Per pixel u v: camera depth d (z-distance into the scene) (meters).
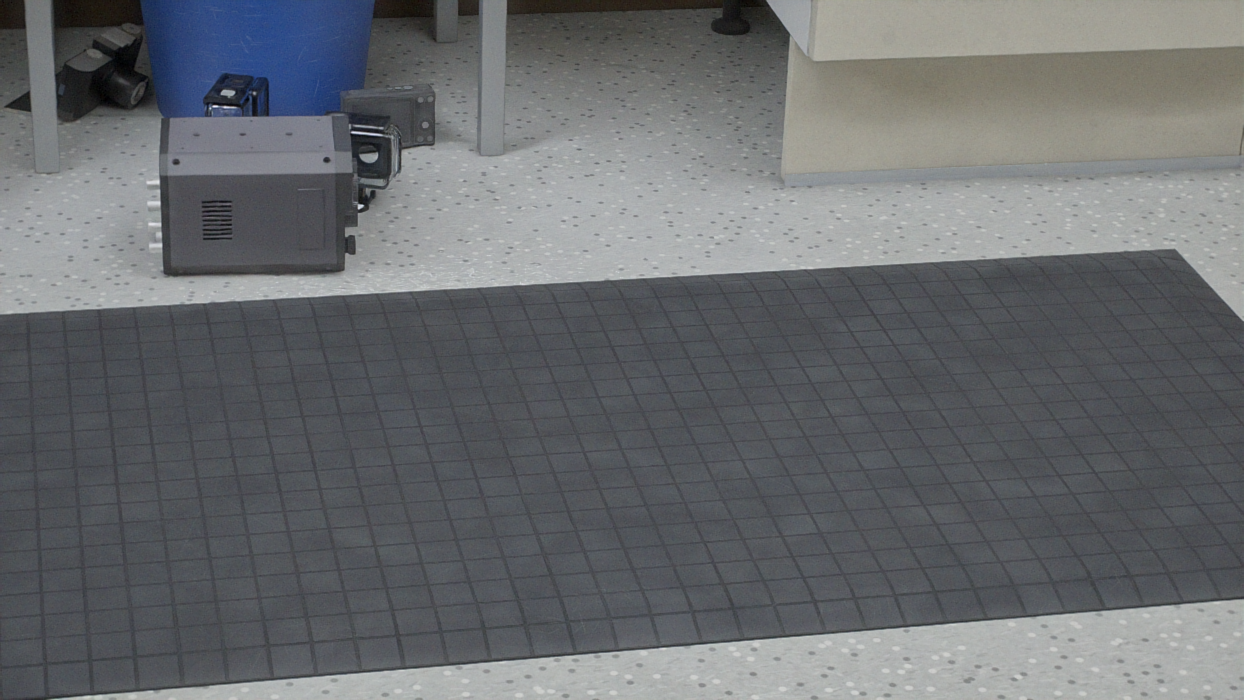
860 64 2.651
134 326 2.337
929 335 2.378
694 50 3.025
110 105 2.816
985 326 2.398
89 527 2.034
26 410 2.194
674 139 2.790
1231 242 2.609
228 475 2.112
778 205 2.648
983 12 2.579
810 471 2.152
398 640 1.918
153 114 2.798
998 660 1.937
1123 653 1.952
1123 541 2.072
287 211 2.428
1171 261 2.548
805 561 2.028
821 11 2.548
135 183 2.638
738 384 2.281
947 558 2.040
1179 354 2.363
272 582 1.974
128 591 1.956
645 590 1.983
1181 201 2.694
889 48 2.577
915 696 1.892
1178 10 2.617
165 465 2.122
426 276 2.474
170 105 2.761
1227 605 2.015
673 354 2.327
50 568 1.980
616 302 2.414
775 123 2.839
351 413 2.210
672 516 2.080
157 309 2.380
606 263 2.514
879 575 2.014
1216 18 2.629
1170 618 1.996
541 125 2.810
